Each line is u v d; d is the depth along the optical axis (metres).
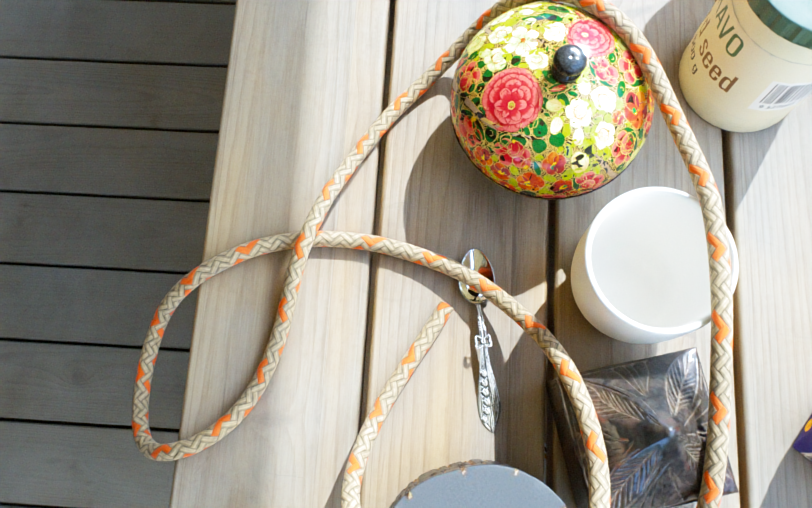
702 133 0.558
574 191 0.490
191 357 0.528
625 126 0.469
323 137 0.567
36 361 1.401
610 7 0.475
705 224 0.434
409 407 0.514
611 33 0.479
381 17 0.591
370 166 0.560
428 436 0.509
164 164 1.494
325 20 0.592
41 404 1.380
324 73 0.581
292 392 0.519
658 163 0.553
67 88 1.544
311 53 0.585
